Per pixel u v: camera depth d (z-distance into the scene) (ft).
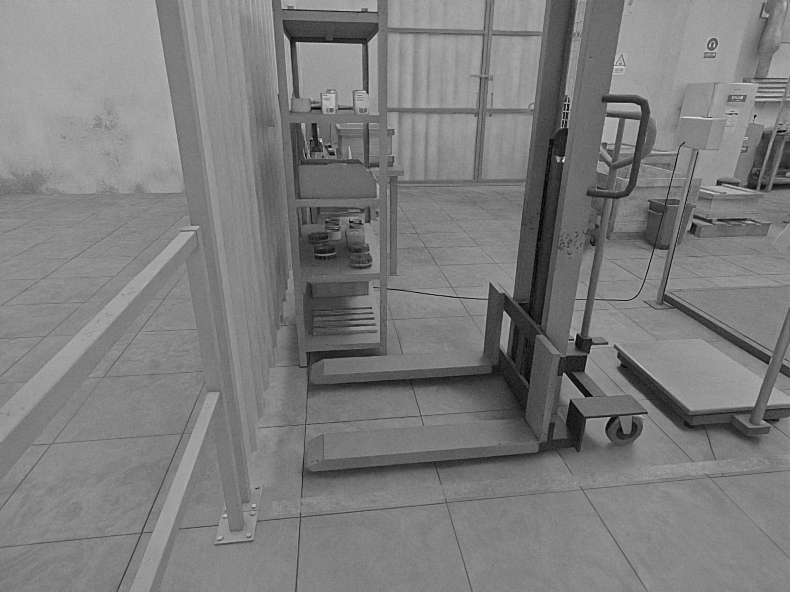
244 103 6.212
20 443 1.678
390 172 11.439
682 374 7.571
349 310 9.390
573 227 5.745
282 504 5.566
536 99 6.239
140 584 2.760
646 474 6.069
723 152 21.973
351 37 9.296
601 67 5.094
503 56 22.821
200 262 4.044
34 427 1.757
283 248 10.317
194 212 4.248
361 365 7.829
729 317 9.949
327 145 15.021
